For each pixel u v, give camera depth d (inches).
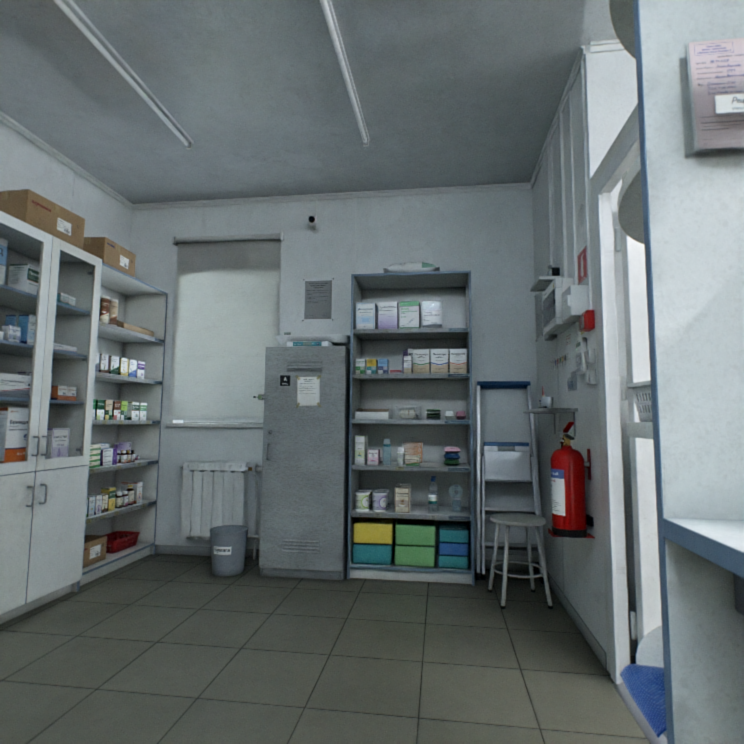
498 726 64.75
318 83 101.03
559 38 88.64
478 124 114.48
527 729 64.17
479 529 126.16
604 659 80.36
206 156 129.45
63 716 66.09
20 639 88.94
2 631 92.20
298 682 75.18
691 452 22.61
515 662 82.04
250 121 114.10
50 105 108.90
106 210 147.17
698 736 21.47
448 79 99.51
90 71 98.12
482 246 142.66
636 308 78.47
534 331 138.33
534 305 139.03
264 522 126.43
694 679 21.70
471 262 142.64
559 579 111.86
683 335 23.15
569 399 102.48
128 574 126.61
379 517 124.90
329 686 74.13
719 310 23.04
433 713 67.51
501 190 143.21
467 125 114.91
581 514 86.01
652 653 30.45
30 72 98.55
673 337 23.20
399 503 125.82
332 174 138.34
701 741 21.43
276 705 69.07
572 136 99.07
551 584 118.75
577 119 95.61
